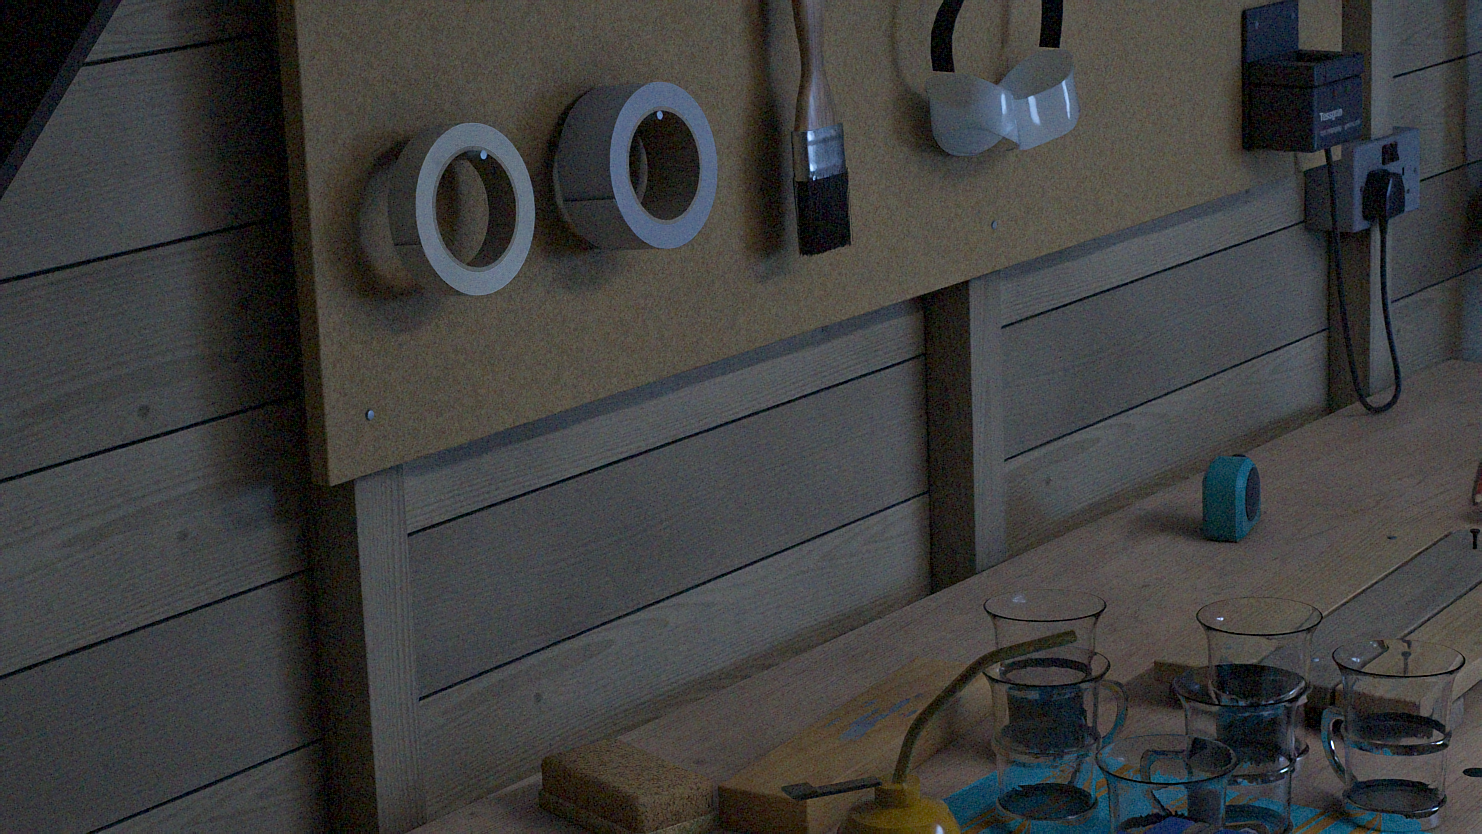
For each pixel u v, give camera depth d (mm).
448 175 2113
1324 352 3288
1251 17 2936
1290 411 3243
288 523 2126
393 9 2054
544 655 2352
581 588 2377
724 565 2514
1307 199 3211
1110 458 2969
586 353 2247
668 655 2470
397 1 2056
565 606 2364
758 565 2550
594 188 2161
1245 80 2945
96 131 1955
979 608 2613
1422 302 3458
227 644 2094
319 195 2020
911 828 1872
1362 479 2951
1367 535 2639
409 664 2165
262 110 2063
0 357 1916
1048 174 2702
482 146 2068
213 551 2074
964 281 2661
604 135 2155
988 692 2348
